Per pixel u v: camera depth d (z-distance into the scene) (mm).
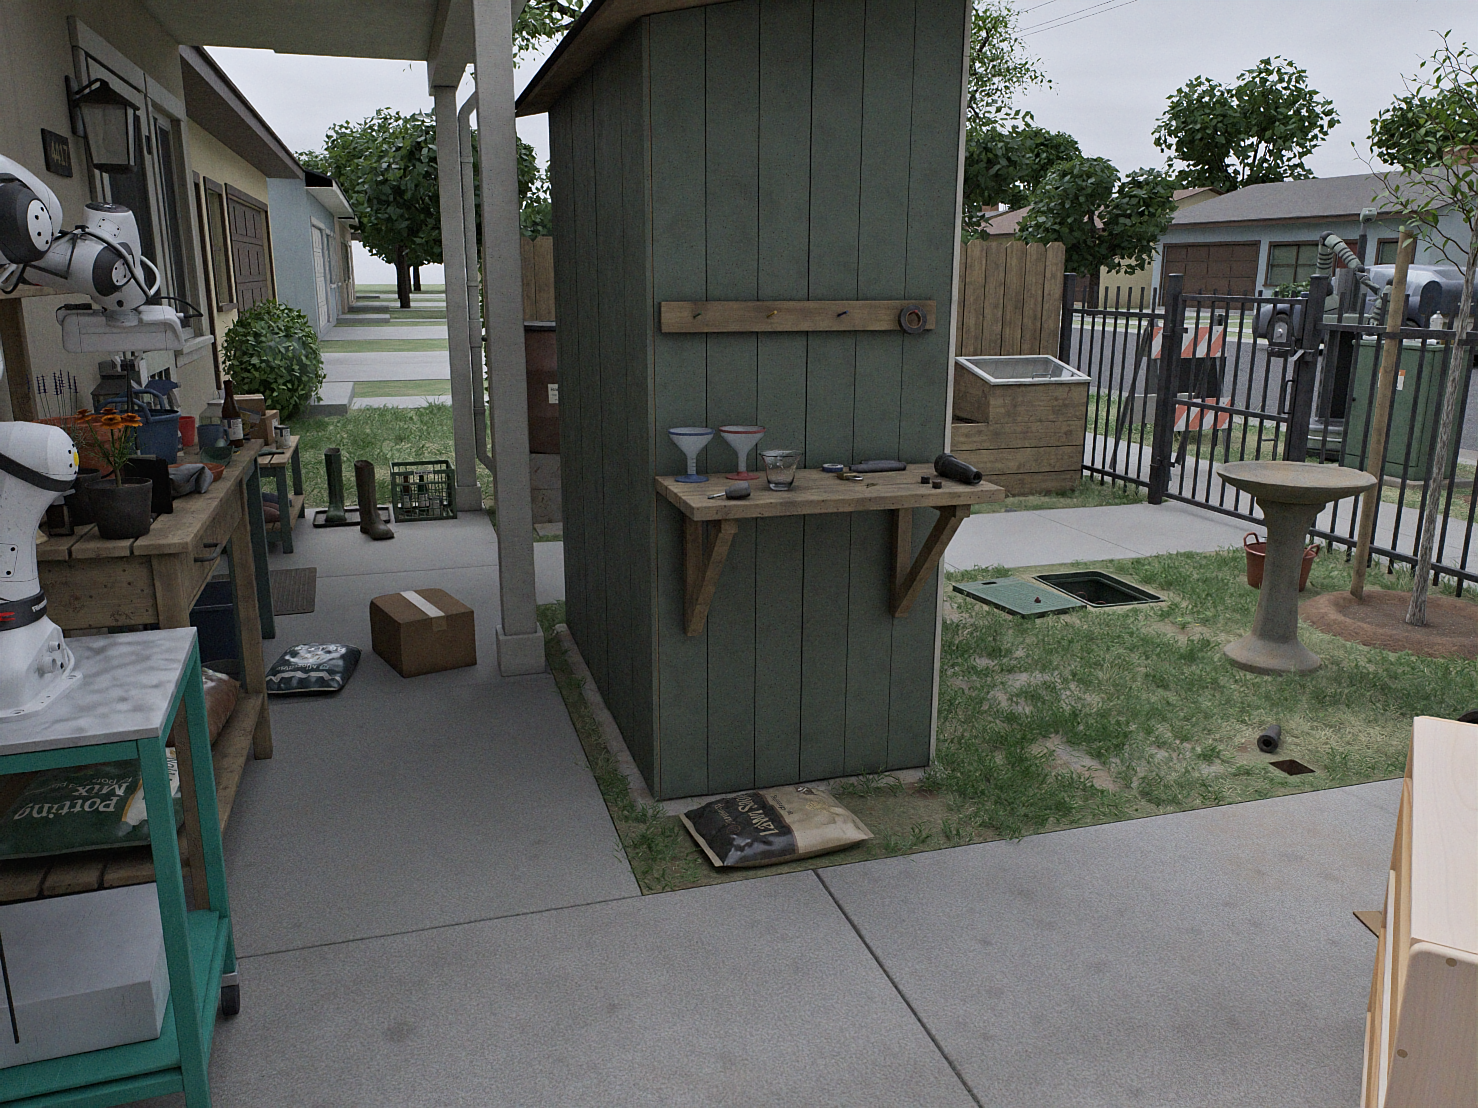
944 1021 2078
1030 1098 1886
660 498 2734
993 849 2696
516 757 3194
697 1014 2095
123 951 1738
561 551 5525
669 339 2650
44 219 1559
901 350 2825
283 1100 1875
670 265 2610
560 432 4155
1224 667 3913
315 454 8268
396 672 3863
